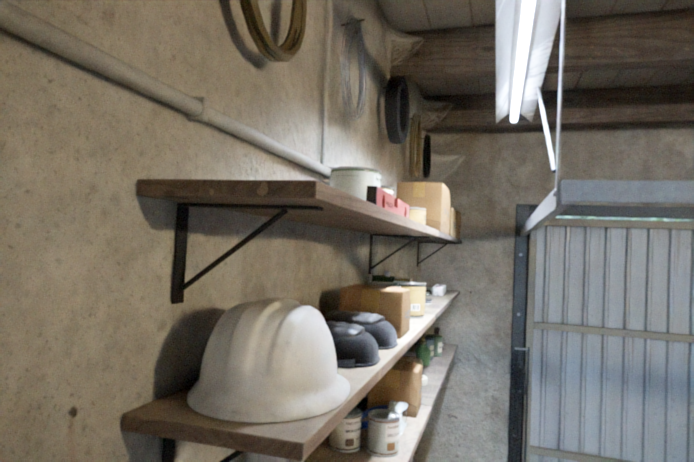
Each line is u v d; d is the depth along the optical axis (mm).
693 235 2799
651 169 2825
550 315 3002
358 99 1487
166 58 709
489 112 2822
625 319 2872
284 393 656
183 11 743
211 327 846
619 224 2872
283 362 658
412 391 1655
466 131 3117
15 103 494
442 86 2757
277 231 1084
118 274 634
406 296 1320
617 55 1855
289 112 1122
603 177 2891
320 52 1297
